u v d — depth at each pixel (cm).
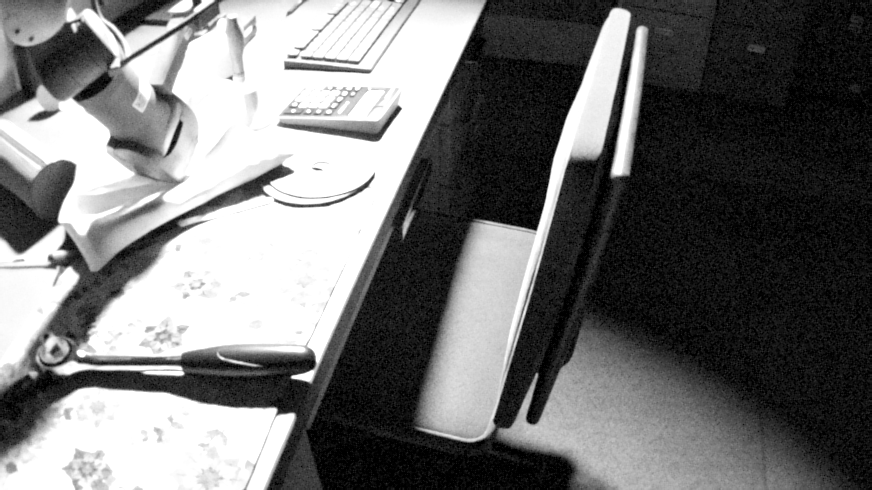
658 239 185.8
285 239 68.0
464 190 155.8
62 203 70.4
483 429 84.0
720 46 246.9
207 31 104.9
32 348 54.4
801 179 214.1
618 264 177.1
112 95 55.6
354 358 90.6
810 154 228.4
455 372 90.2
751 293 168.5
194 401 51.4
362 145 83.3
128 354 52.6
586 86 66.8
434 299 100.7
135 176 71.2
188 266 64.4
